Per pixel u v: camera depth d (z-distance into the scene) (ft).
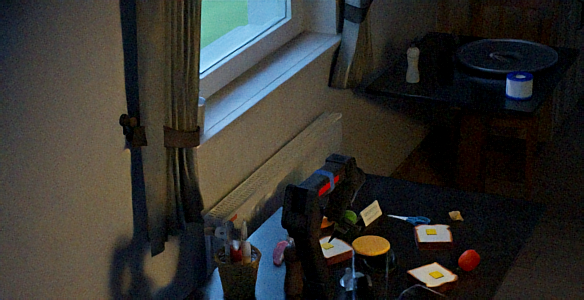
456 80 16.360
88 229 11.251
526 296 15.913
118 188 11.621
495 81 16.291
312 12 16.011
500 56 17.127
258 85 14.305
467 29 19.496
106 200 11.458
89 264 11.361
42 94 10.269
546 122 19.530
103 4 10.896
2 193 9.979
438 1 19.525
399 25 18.206
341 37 15.860
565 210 18.156
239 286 11.203
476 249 12.024
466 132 17.053
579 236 17.395
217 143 13.364
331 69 16.035
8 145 9.951
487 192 18.779
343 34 15.802
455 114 18.111
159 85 11.386
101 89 11.083
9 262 10.215
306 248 10.318
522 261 16.768
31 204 10.372
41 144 10.368
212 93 14.045
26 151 10.189
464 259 11.545
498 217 12.646
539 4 18.475
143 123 11.504
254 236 12.387
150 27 11.118
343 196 10.809
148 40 11.166
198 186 12.335
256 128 14.216
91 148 11.084
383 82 16.356
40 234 10.562
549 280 16.277
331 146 15.543
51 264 10.788
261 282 11.529
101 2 10.862
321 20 16.000
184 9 11.543
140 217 12.087
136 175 11.889
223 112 13.552
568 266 16.611
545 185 18.958
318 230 11.179
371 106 17.648
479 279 11.484
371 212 12.643
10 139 9.963
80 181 11.004
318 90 15.743
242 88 14.226
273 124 14.633
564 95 20.050
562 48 17.446
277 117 14.707
